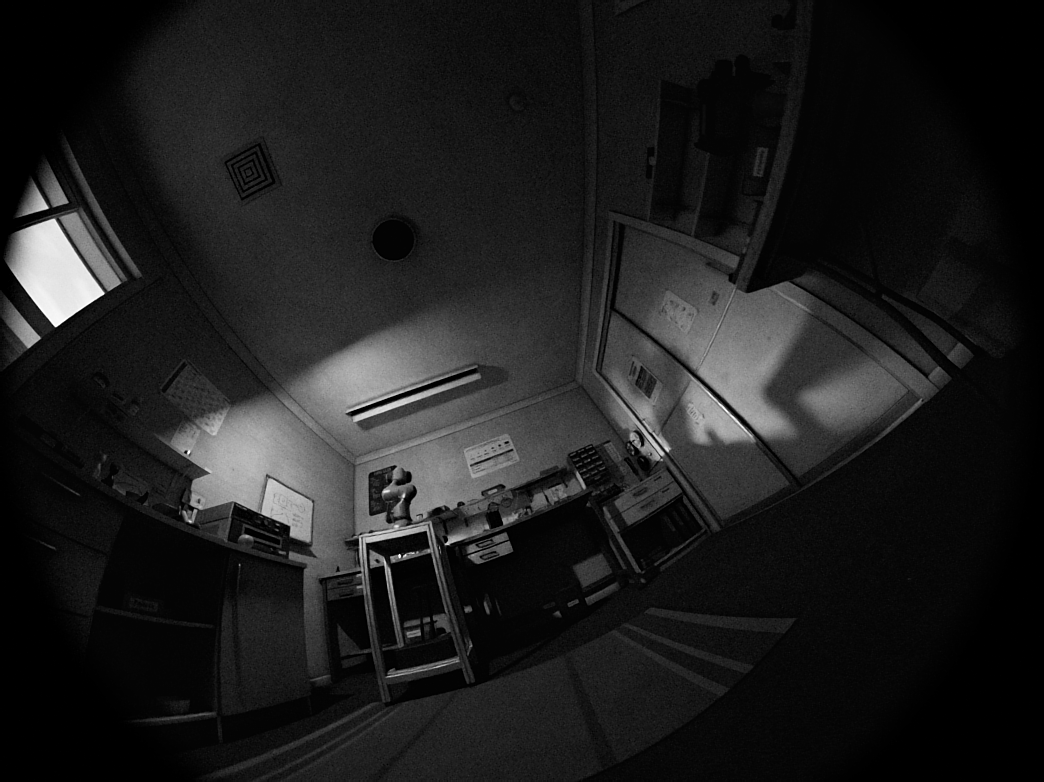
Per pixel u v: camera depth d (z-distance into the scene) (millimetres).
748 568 633
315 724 356
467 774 188
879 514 259
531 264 2105
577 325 2801
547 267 2178
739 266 553
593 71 1065
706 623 478
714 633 404
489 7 670
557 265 2197
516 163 1483
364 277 1653
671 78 724
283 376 1840
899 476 268
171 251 805
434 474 2770
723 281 1145
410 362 2326
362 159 1130
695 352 1531
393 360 2237
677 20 470
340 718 431
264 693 340
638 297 1905
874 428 529
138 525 315
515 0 657
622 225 1711
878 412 512
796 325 824
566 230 1983
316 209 1206
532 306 2416
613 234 1791
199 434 960
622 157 1332
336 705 554
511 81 1064
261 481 1372
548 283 2299
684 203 1110
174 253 827
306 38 490
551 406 3310
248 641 437
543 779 156
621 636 735
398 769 195
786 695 117
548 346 2860
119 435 445
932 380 274
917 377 326
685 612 637
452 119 1152
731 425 1342
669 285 1549
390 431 2841
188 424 894
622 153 1313
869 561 196
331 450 2515
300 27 427
